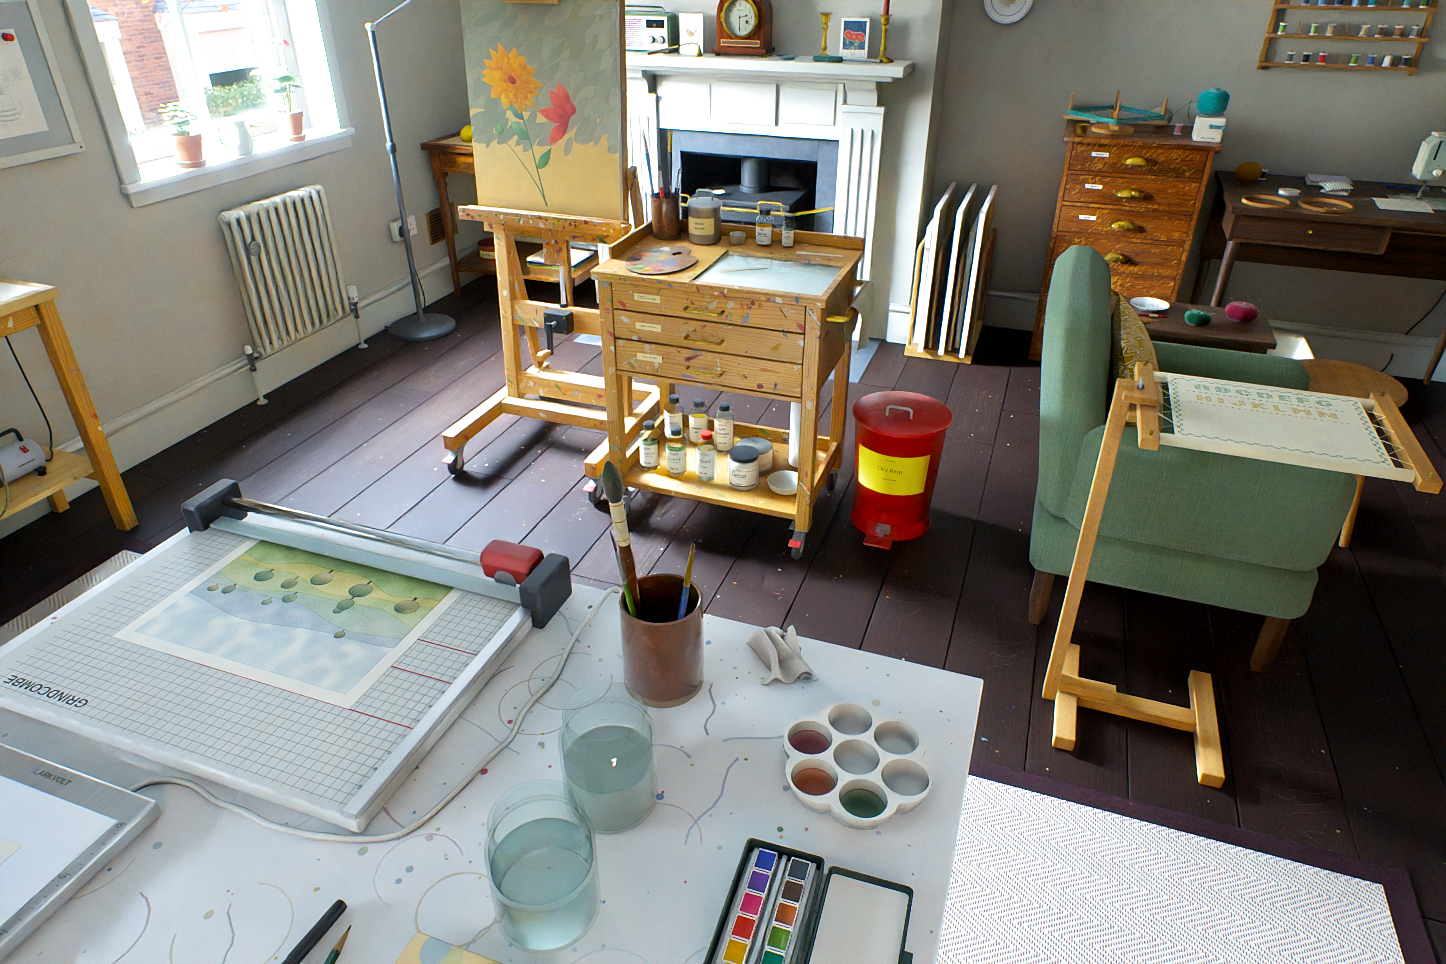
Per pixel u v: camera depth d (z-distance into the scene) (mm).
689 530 2814
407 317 4285
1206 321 2619
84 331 2931
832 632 2403
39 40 2638
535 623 981
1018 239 4066
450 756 837
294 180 3625
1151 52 3565
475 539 2771
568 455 3217
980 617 2456
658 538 2776
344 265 3964
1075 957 1635
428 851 750
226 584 1021
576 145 2735
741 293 2327
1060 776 1993
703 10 3730
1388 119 3410
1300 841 1850
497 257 3052
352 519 2867
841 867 737
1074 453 2163
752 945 677
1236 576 2138
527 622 971
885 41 3468
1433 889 1757
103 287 2965
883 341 4114
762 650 933
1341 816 1902
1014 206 4007
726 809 786
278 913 703
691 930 691
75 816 756
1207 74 3537
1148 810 1908
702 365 2483
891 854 748
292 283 3581
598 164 2736
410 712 854
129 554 2696
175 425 3287
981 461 3180
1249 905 1722
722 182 4237
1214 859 1808
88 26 2757
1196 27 3478
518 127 2775
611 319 2511
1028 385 3714
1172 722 2094
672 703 884
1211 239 3748
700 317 2416
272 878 729
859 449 2697
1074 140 3422
